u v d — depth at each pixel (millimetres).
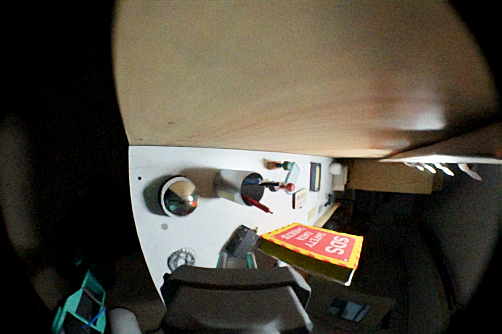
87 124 556
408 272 1282
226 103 65
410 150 169
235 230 376
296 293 80
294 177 562
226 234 355
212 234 325
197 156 297
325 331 1043
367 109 56
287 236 449
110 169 715
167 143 218
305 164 666
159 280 219
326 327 1116
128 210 806
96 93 565
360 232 2944
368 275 1986
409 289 906
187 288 70
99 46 453
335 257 293
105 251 527
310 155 708
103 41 461
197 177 298
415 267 1102
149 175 227
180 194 227
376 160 1006
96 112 596
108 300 478
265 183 289
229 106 70
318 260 305
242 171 290
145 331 597
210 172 321
